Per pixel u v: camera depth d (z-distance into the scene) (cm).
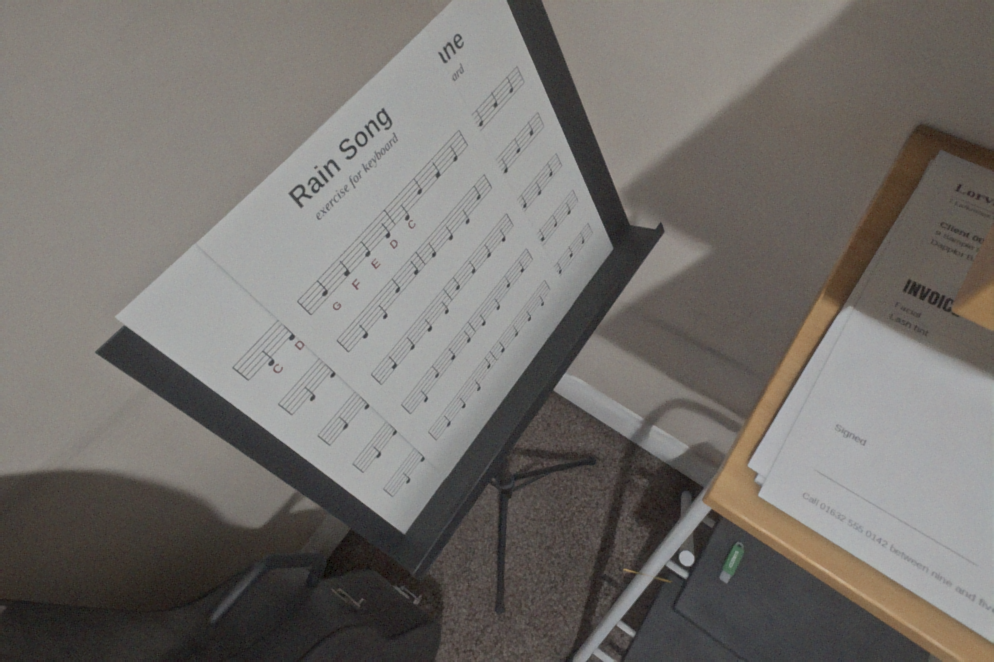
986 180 48.5
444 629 132.3
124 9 46.8
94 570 77.4
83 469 66.9
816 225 66.4
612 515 141.2
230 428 41.9
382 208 45.9
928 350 42.7
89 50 46.3
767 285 78.4
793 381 42.5
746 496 39.3
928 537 37.7
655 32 59.6
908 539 37.7
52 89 45.7
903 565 37.1
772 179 65.0
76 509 69.3
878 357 42.5
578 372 139.8
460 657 130.1
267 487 102.4
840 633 89.8
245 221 39.2
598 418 150.1
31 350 54.8
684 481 144.1
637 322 105.5
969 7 44.4
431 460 55.5
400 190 46.6
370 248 45.9
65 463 64.5
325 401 46.5
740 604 91.5
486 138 51.4
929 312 43.9
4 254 48.9
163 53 50.6
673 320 98.1
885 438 40.2
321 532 130.2
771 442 40.3
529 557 137.8
